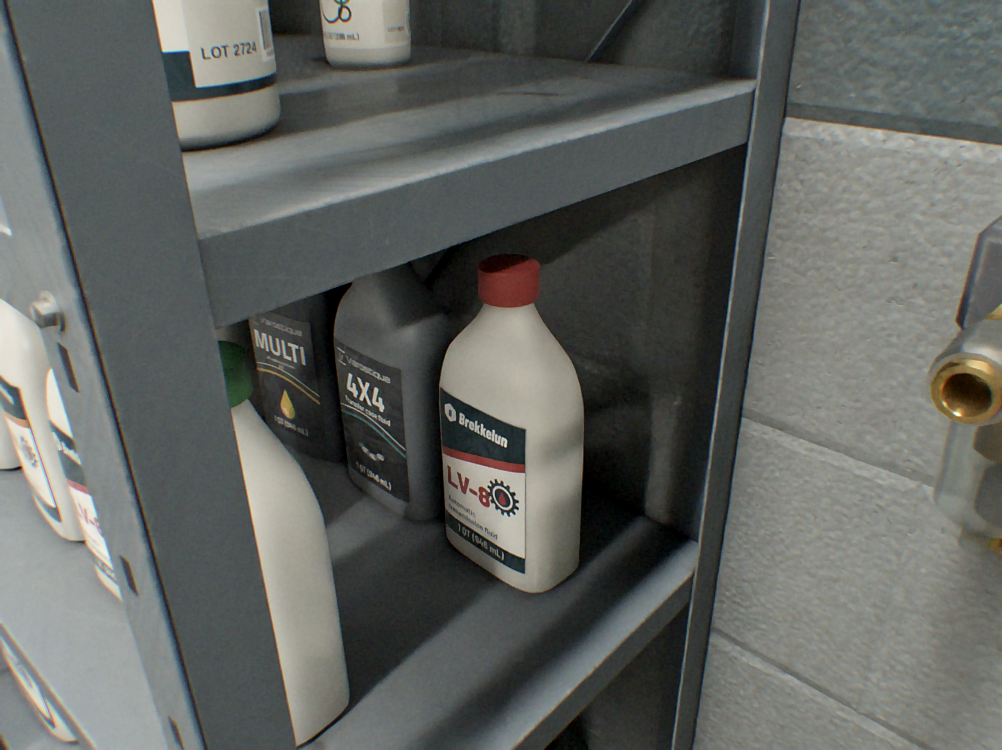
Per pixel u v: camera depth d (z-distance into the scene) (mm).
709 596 634
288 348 688
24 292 243
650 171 390
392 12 508
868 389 498
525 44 580
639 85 452
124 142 202
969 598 500
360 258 274
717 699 685
